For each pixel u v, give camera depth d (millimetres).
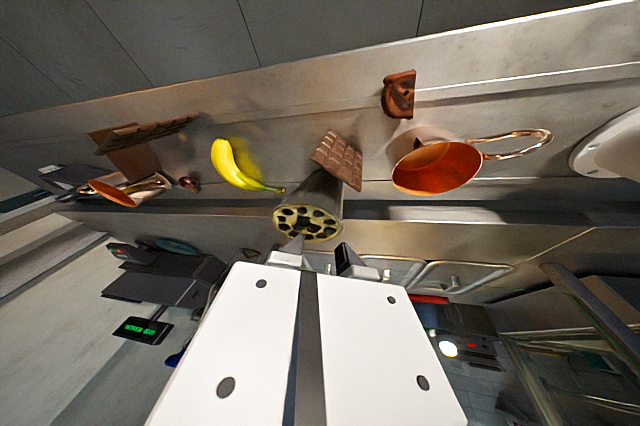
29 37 841
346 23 647
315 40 697
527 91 175
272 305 89
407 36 650
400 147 198
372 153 258
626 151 178
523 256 337
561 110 183
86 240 593
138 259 610
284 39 709
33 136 340
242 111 236
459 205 331
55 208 538
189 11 684
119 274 689
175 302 543
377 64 176
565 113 185
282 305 91
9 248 472
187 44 770
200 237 521
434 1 577
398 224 314
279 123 242
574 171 234
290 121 238
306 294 97
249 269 102
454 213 303
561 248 298
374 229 339
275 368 69
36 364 517
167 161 340
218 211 405
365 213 333
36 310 514
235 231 447
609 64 152
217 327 74
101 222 546
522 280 425
